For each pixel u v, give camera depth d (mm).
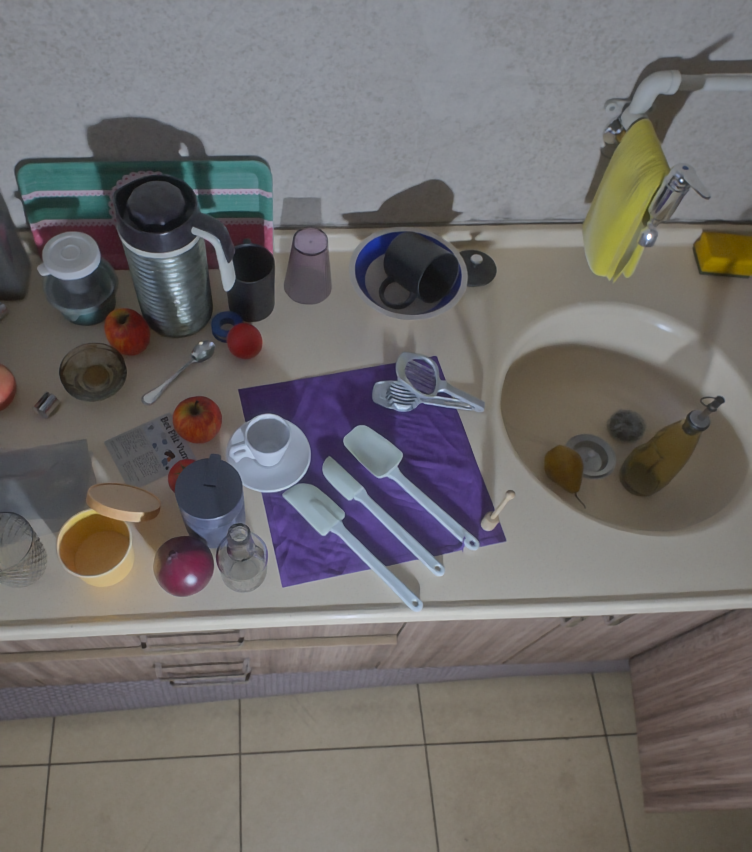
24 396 1077
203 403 1006
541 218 1220
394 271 1110
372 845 1600
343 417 1077
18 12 862
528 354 1223
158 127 1023
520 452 1239
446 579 965
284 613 934
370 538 988
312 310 1170
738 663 1244
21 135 1022
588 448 1267
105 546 965
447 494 1023
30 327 1136
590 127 1057
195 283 1045
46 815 1607
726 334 1172
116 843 1587
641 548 995
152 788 1639
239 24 894
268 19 890
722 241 1209
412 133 1054
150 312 1091
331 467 1025
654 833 1624
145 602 938
